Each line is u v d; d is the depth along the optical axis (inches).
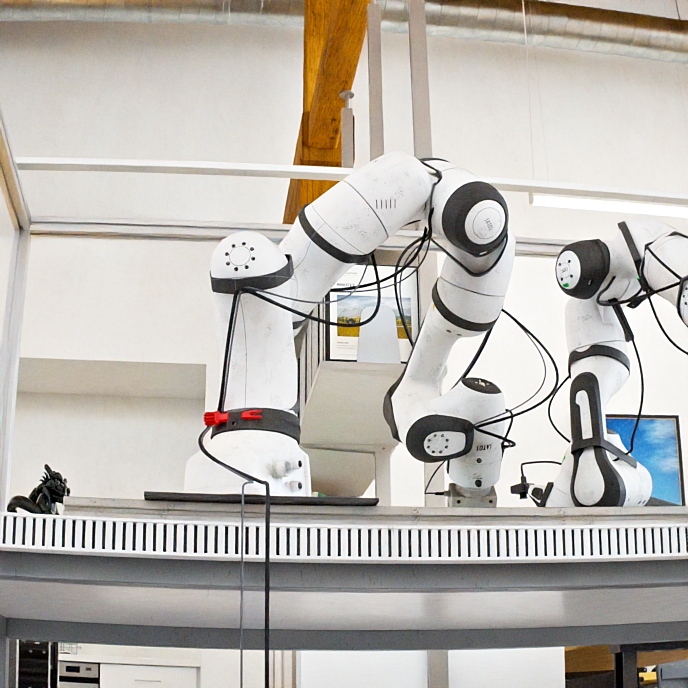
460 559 55.08
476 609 82.97
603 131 316.94
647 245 73.55
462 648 98.64
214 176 296.76
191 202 293.49
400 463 277.42
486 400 73.10
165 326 244.23
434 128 309.83
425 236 69.68
